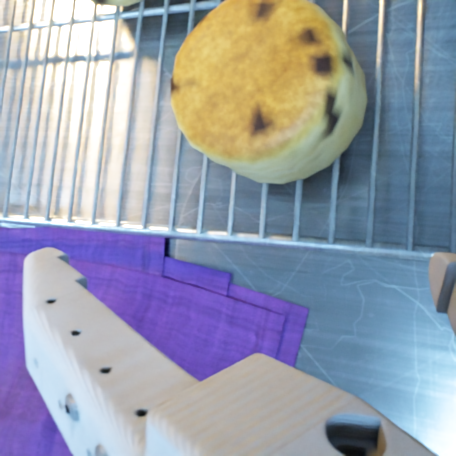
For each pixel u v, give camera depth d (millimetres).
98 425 80
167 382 84
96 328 97
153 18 310
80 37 331
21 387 280
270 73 207
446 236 228
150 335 270
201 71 221
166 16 282
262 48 210
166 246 285
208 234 255
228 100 214
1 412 284
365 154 247
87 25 330
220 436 60
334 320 243
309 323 247
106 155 310
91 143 316
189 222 281
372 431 61
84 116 321
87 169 314
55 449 245
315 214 253
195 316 267
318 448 57
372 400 231
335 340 241
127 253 291
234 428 61
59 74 334
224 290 265
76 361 90
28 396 268
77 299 105
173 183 265
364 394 233
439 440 218
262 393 66
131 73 311
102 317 99
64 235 310
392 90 246
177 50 300
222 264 270
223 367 257
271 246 243
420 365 225
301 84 201
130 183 300
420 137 238
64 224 293
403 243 220
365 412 61
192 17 274
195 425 63
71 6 311
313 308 247
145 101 304
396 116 244
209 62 220
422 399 223
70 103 327
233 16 218
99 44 324
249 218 267
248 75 211
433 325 225
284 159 207
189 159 286
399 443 58
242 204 270
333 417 61
